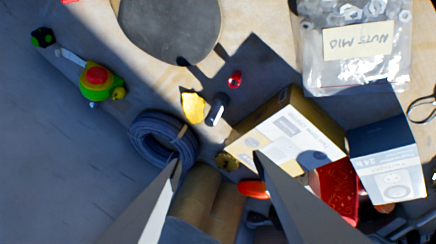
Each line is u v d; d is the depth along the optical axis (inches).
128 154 21.45
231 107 14.91
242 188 19.27
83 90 15.32
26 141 16.06
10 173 14.48
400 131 10.16
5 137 15.09
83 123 19.74
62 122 18.53
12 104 16.24
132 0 11.45
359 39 8.56
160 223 4.15
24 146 15.83
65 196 16.49
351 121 12.33
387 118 11.27
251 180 19.37
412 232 16.74
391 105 10.75
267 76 12.40
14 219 13.49
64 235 15.32
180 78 14.78
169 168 5.74
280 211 3.87
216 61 12.91
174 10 11.22
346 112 12.08
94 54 16.14
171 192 5.27
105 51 15.52
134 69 15.73
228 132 16.72
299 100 11.43
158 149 20.82
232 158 17.84
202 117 16.27
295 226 3.00
